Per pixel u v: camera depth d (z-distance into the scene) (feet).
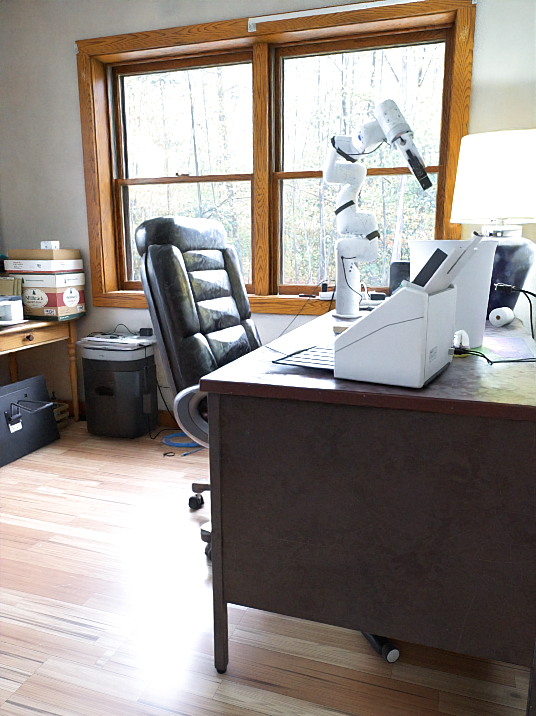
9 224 10.918
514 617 3.672
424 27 8.327
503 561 3.623
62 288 9.927
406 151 5.509
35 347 11.299
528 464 3.457
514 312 8.345
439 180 8.719
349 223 7.170
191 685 4.405
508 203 6.368
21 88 10.251
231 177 9.768
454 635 3.829
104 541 6.541
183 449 9.471
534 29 7.580
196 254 6.426
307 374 4.139
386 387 3.762
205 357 6.075
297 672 4.538
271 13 8.615
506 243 6.653
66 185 10.346
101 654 4.739
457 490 3.628
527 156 6.276
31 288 9.939
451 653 4.748
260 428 3.991
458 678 4.474
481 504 3.597
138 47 9.329
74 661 4.660
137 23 9.319
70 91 9.950
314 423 3.853
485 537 3.630
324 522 3.975
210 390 4.000
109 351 9.605
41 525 6.914
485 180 6.465
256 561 4.218
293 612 4.202
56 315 9.880
